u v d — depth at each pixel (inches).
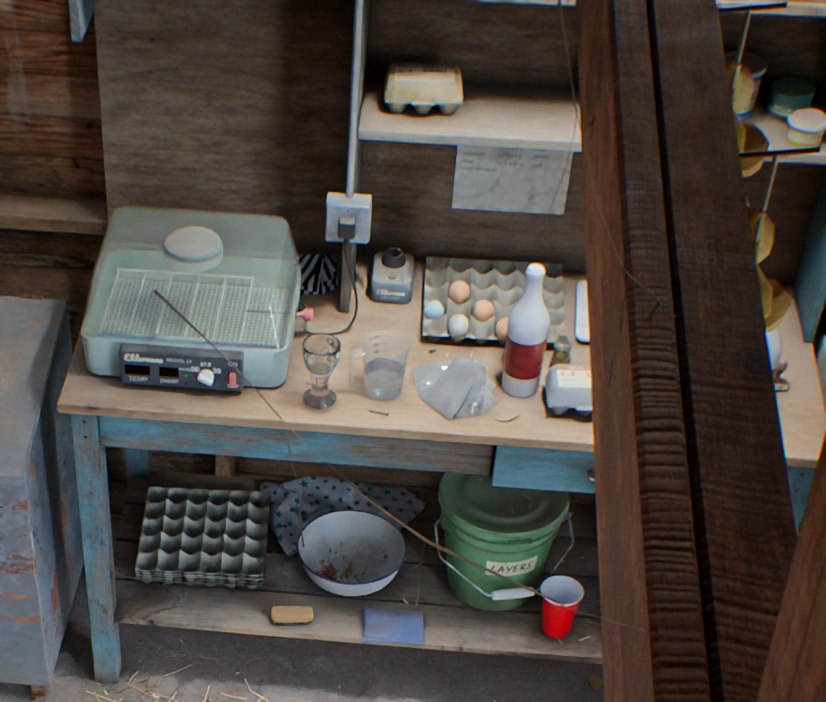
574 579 149.53
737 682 27.16
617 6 43.82
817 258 138.22
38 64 145.55
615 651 31.71
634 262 35.44
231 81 139.93
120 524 162.10
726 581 28.81
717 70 41.46
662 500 30.07
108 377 137.54
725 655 27.58
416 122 132.92
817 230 139.11
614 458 34.30
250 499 161.42
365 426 133.02
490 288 144.09
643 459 30.92
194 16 136.46
